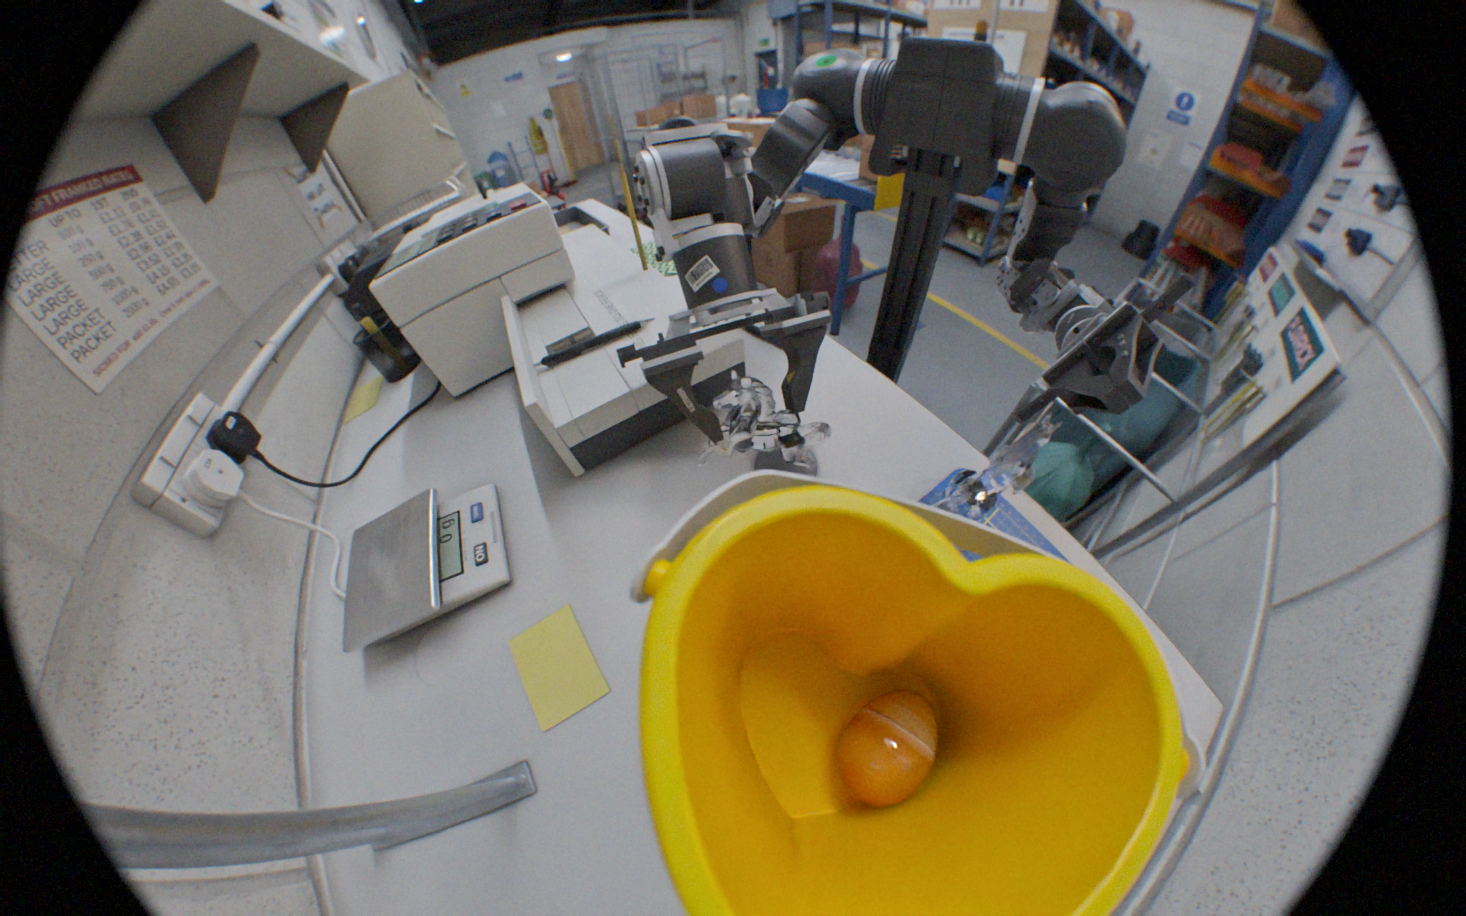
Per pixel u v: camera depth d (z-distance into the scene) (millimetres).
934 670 189
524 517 329
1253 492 260
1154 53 1379
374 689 227
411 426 441
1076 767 83
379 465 401
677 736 88
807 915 78
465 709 221
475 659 246
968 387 1568
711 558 121
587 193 5034
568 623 262
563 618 265
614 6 6393
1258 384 309
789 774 184
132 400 128
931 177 347
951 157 316
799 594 190
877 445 338
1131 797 55
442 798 128
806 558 156
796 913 78
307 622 271
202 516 174
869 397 378
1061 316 269
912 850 104
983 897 62
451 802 131
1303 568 127
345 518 350
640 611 266
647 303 405
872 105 316
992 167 296
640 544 301
